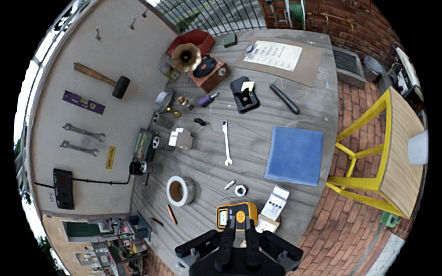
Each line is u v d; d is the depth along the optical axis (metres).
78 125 0.309
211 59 0.431
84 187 0.363
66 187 0.247
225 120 0.418
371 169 0.602
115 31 0.283
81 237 1.401
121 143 0.539
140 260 1.536
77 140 0.317
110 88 0.406
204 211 0.384
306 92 0.306
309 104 0.298
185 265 0.080
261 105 0.369
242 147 0.371
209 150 0.423
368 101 0.676
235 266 0.073
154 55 0.532
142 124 0.625
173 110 0.569
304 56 0.318
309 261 0.688
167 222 0.452
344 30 0.501
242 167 0.359
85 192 0.366
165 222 0.458
